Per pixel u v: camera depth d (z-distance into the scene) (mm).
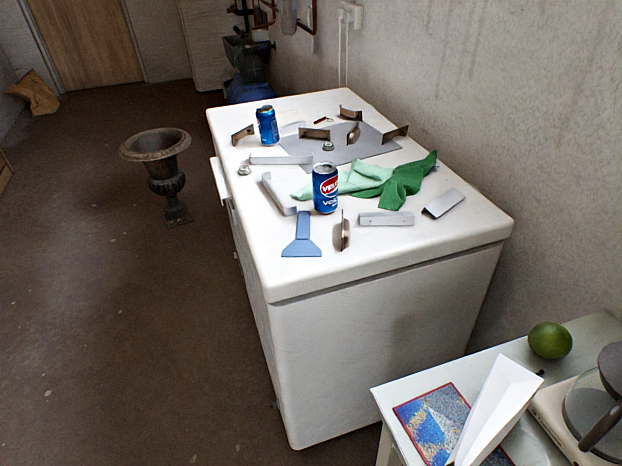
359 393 1198
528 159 973
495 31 981
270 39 3259
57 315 1877
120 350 1706
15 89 3737
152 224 2417
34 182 2888
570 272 931
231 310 1854
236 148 1282
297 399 1102
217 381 1570
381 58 1559
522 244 1059
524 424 671
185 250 2210
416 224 928
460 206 977
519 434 659
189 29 3817
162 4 4174
